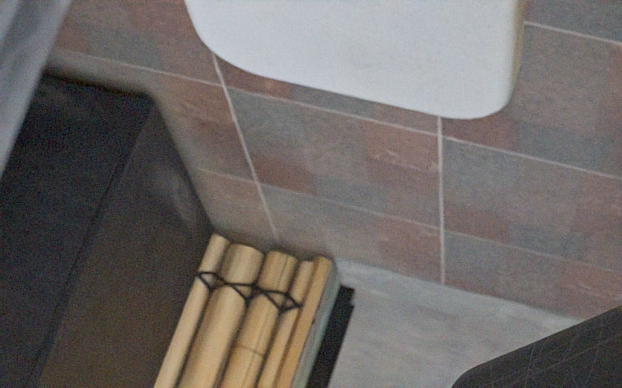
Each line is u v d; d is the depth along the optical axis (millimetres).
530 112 1808
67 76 2241
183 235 2472
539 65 1679
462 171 2070
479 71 899
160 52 2025
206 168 2438
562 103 1753
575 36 1583
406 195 2240
